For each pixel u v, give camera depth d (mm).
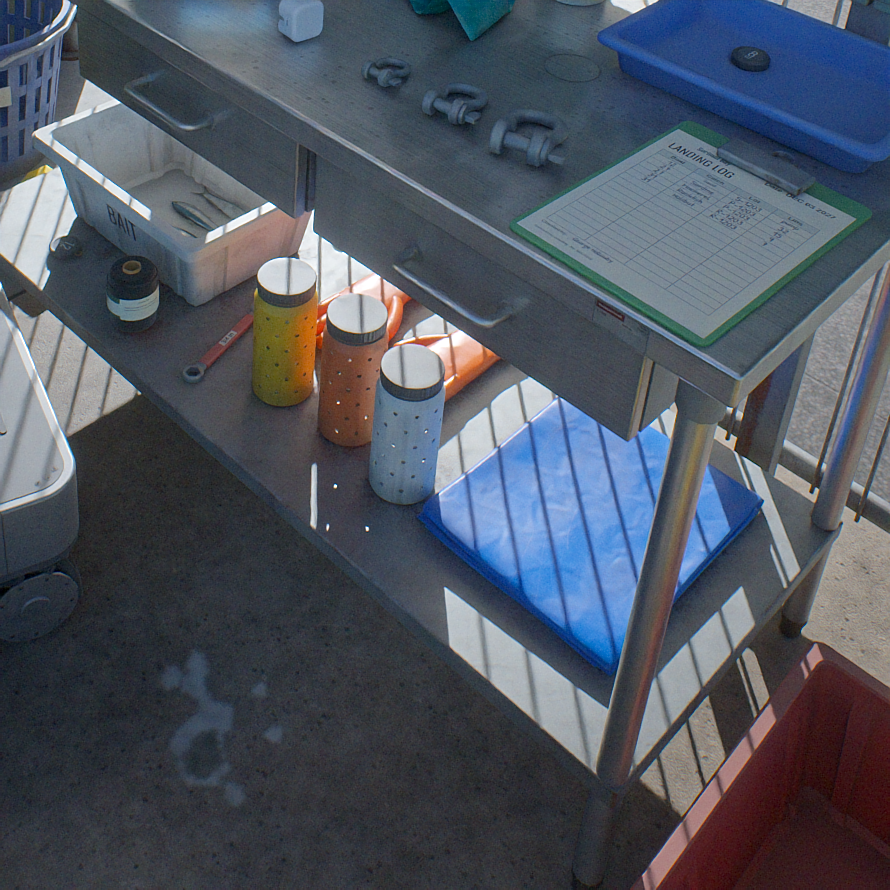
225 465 1830
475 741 1702
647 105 1478
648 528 1726
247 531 1983
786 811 1620
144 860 1542
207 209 2321
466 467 1823
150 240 2086
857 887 1560
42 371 2263
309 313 1840
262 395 1902
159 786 1622
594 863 1489
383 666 1792
